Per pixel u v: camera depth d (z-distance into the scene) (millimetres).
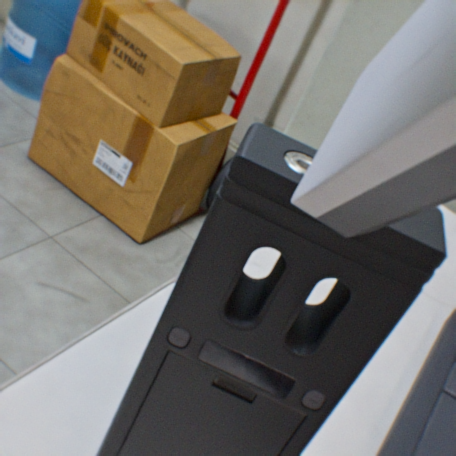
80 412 219
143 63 1525
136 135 1589
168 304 151
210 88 1607
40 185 1739
